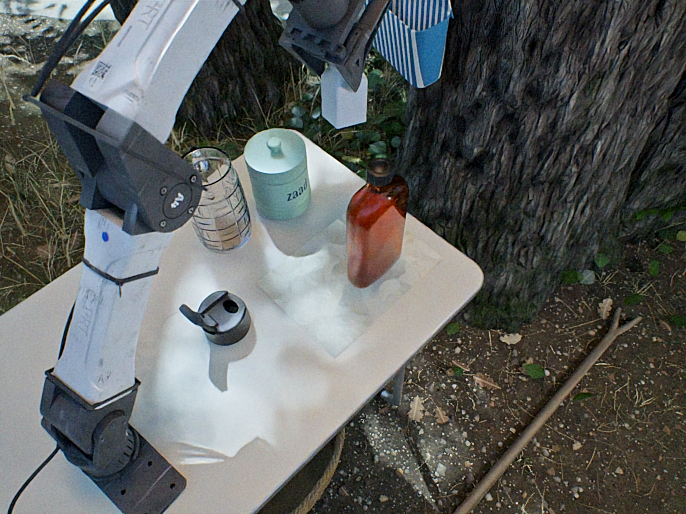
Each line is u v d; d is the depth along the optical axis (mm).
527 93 963
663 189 1409
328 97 689
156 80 403
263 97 1834
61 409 539
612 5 796
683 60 1013
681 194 1428
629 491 1238
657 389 1371
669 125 1289
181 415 677
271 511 1227
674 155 1323
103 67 400
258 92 1807
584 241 1434
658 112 1197
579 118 992
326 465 1279
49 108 394
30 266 1491
